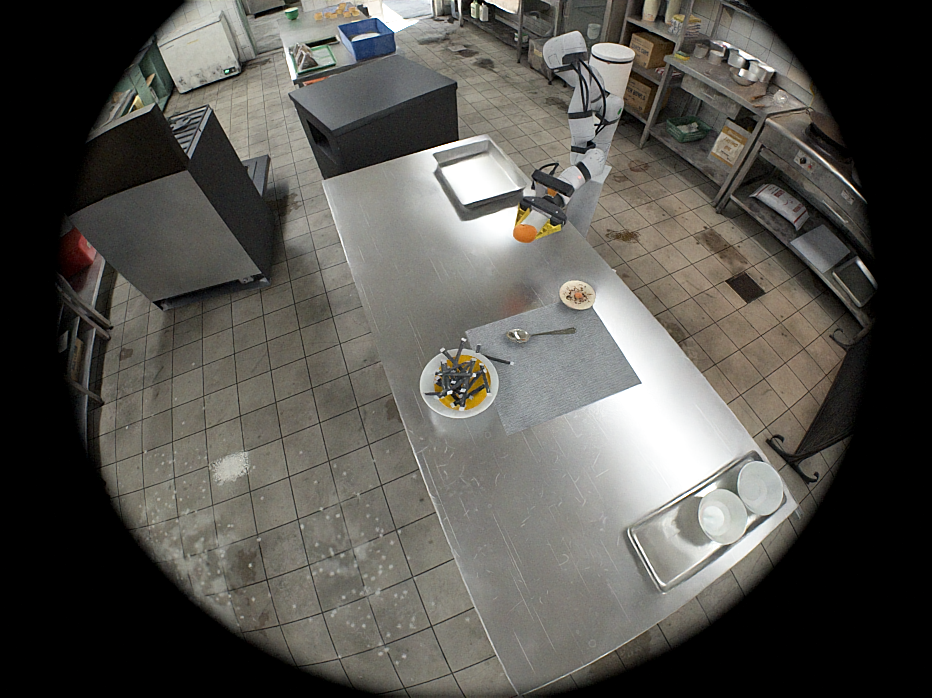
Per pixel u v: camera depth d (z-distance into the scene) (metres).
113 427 1.698
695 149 2.631
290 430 1.703
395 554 1.387
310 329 2.039
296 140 3.270
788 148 1.824
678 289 2.105
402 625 1.233
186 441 1.668
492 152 1.559
